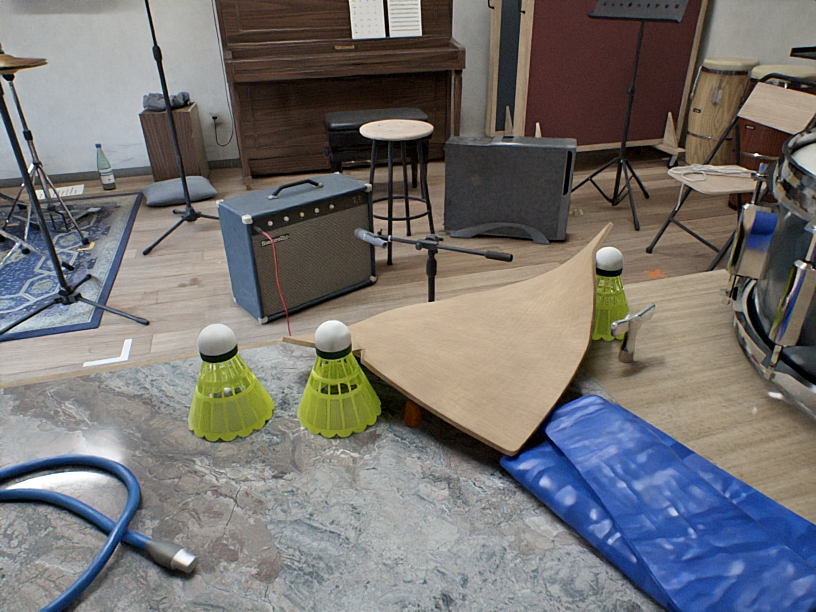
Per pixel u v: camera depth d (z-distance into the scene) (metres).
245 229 2.121
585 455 0.383
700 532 0.333
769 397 0.464
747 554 0.319
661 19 2.708
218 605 0.315
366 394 0.437
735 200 3.311
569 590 0.320
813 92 2.920
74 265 2.839
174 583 0.327
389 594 0.319
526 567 0.332
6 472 0.395
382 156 3.364
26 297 2.560
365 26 3.692
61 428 0.443
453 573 0.330
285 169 4.022
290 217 2.229
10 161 3.880
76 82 3.773
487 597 0.317
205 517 0.367
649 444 0.384
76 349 2.201
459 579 0.326
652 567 0.311
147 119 3.636
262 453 0.416
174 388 0.483
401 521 0.362
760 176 0.502
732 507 0.345
